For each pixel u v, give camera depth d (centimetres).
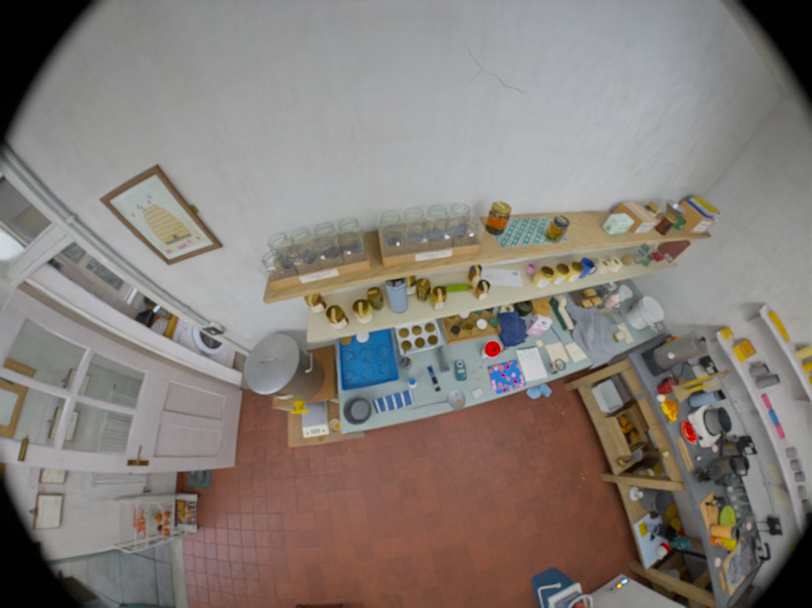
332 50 29.9
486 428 177.0
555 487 145.7
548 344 124.6
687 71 29.9
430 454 167.1
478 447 168.7
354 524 136.6
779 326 46.8
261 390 91.2
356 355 123.0
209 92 28.2
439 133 50.1
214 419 147.8
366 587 109.6
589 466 151.3
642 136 52.6
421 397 110.2
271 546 121.0
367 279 61.4
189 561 99.4
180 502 118.8
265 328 109.4
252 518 131.6
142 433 83.6
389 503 146.2
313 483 152.6
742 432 67.1
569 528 125.8
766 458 48.1
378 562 121.0
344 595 105.0
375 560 121.9
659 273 128.0
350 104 40.1
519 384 111.6
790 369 43.1
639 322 122.8
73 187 24.8
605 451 142.4
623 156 60.2
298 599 99.5
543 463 157.5
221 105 31.3
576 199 77.2
